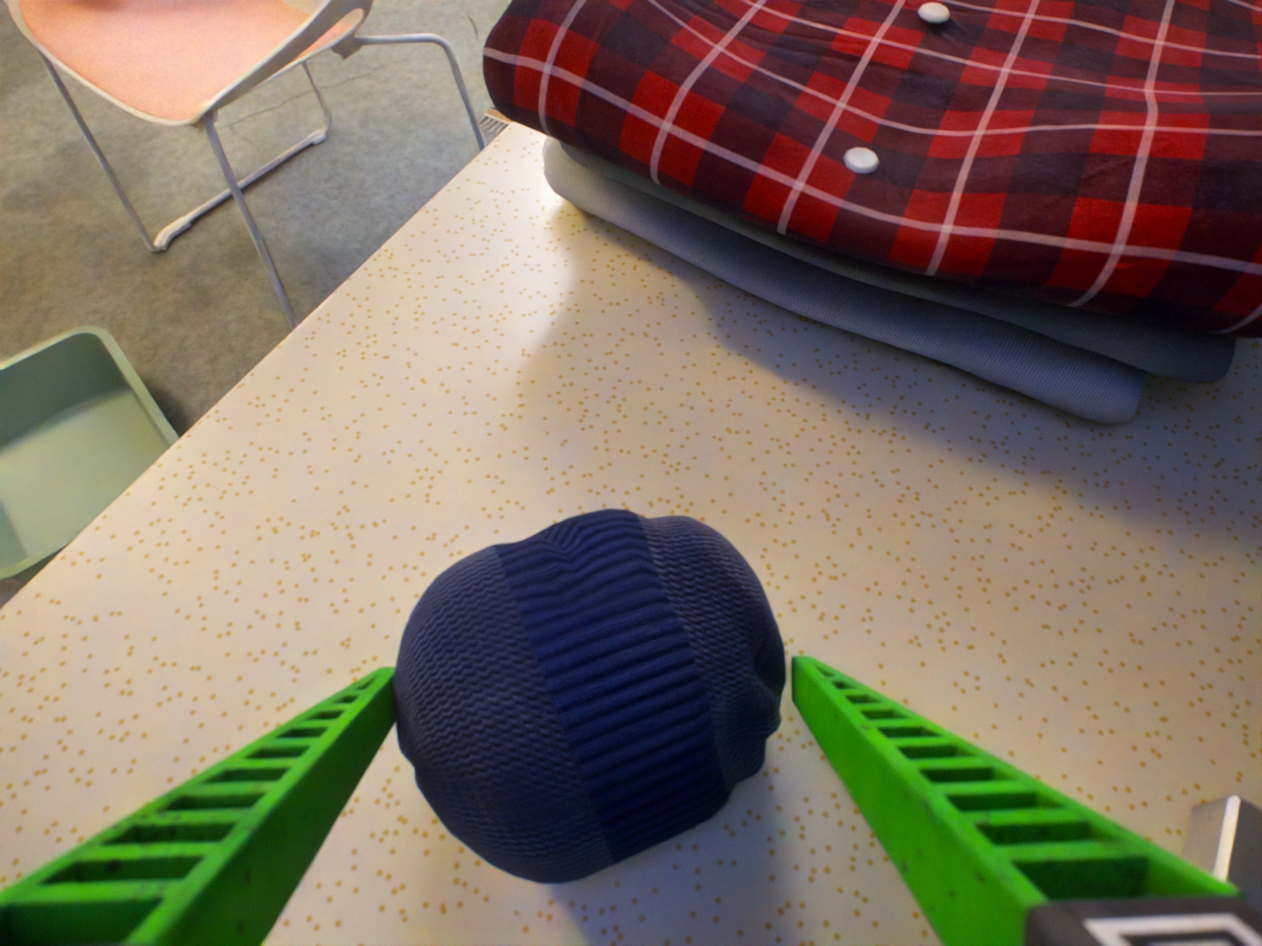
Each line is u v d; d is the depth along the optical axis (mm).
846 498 235
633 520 168
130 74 1070
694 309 273
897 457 243
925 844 103
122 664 206
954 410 253
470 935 176
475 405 250
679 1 233
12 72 1814
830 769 195
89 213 1579
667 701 148
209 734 197
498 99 231
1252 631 216
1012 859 88
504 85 226
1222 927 75
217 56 1111
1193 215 181
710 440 245
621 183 274
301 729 132
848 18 251
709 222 270
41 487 1250
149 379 1369
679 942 176
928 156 213
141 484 233
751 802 191
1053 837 96
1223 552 228
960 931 93
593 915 178
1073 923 76
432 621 155
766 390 256
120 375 1331
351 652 208
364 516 229
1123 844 90
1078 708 204
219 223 1571
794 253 241
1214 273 183
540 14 217
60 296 1464
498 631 150
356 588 218
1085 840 97
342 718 135
